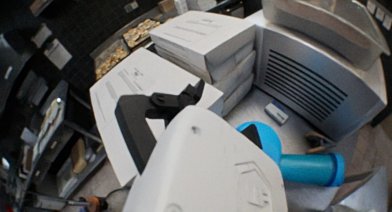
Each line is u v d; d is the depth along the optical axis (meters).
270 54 0.295
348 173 0.663
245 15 1.494
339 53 0.160
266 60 0.321
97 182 1.368
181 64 0.319
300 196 0.238
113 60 0.963
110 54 1.154
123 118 0.063
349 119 0.184
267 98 0.415
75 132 1.503
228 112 0.421
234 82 0.342
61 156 1.448
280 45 0.252
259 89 0.441
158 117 0.093
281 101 0.394
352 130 0.184
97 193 1.280
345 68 0.144
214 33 0.250
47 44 0.742
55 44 0.813
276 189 0.066
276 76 0.331
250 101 0.428
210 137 0.060
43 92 0.881
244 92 0.422
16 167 0.550
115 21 1.161
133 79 0.241
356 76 0.128
